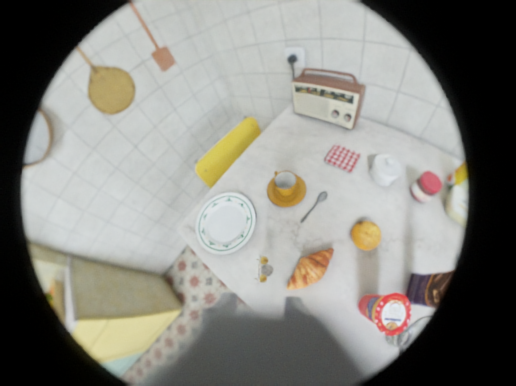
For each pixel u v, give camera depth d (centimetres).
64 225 48.0
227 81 83.2
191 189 108.4
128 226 79.6
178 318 97.1
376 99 40.3
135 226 83.6
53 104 29.2
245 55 60.0
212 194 51.2
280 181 42.6
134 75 48.9
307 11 29.7
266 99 78.5
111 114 50.0
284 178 42.2
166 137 76.9
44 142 31.7
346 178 39.1
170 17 43.0
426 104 27.2
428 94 24.7
